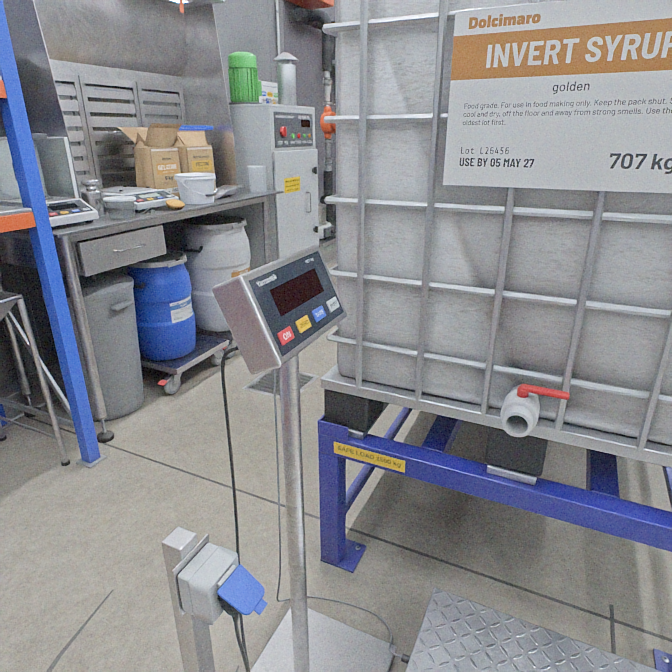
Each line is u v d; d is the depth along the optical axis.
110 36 2.299
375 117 1.025
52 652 1.251
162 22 2.555
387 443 1.299
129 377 2.257
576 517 1.099
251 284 0.733
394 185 1.075
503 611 1.353
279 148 2.996
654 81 0.799
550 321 1.030
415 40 0.961
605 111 0.840
